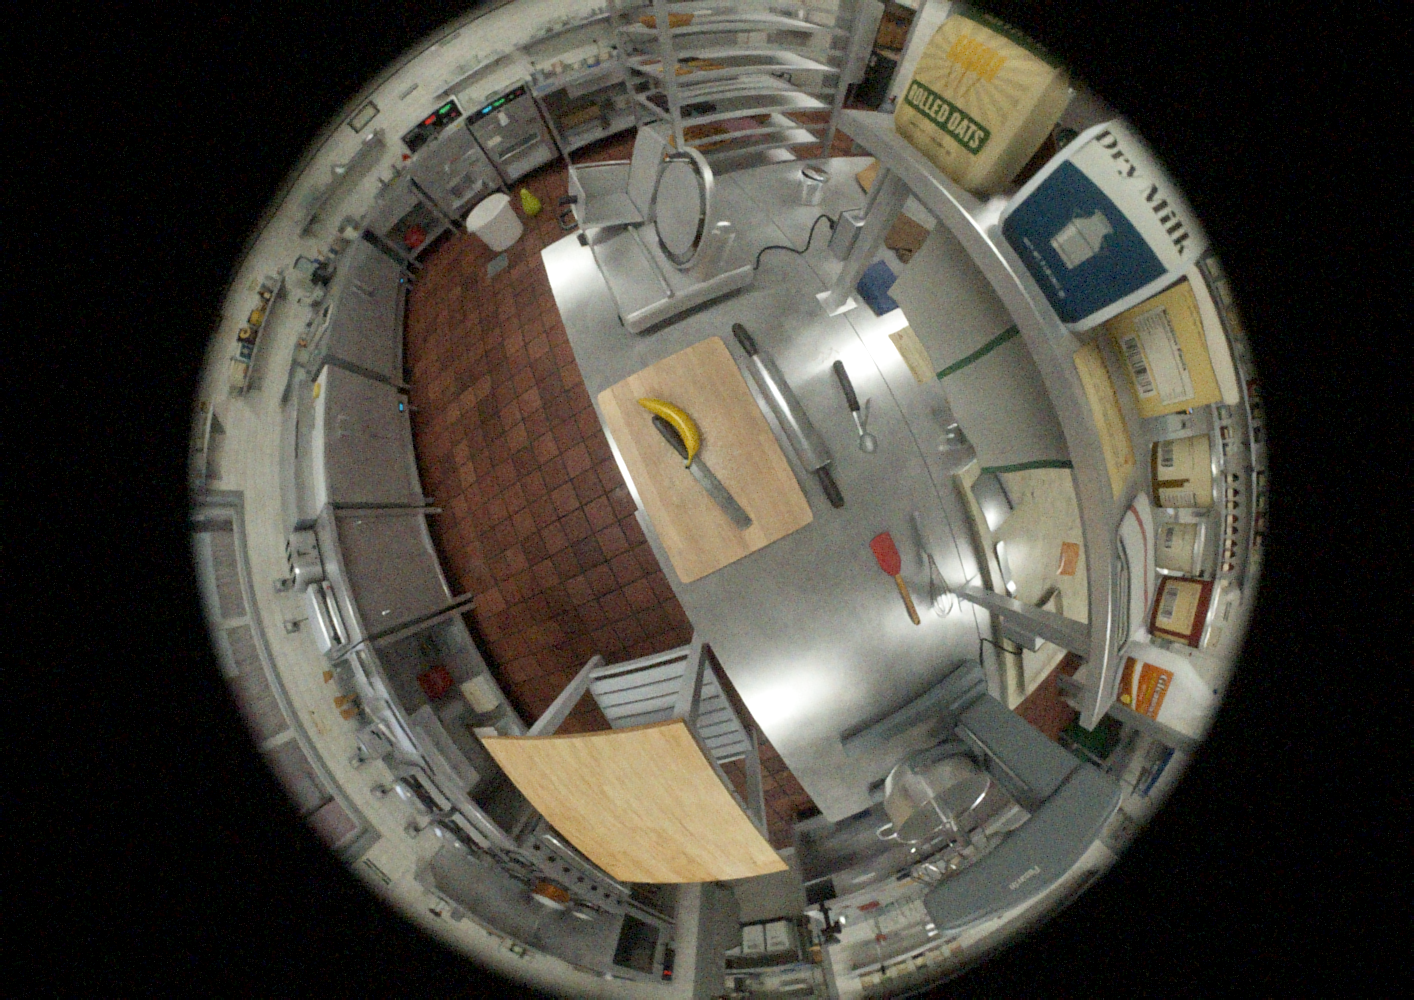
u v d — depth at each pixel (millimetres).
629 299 581
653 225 590
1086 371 152
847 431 655
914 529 646
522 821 787
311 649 479
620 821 609
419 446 1568
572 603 1531
